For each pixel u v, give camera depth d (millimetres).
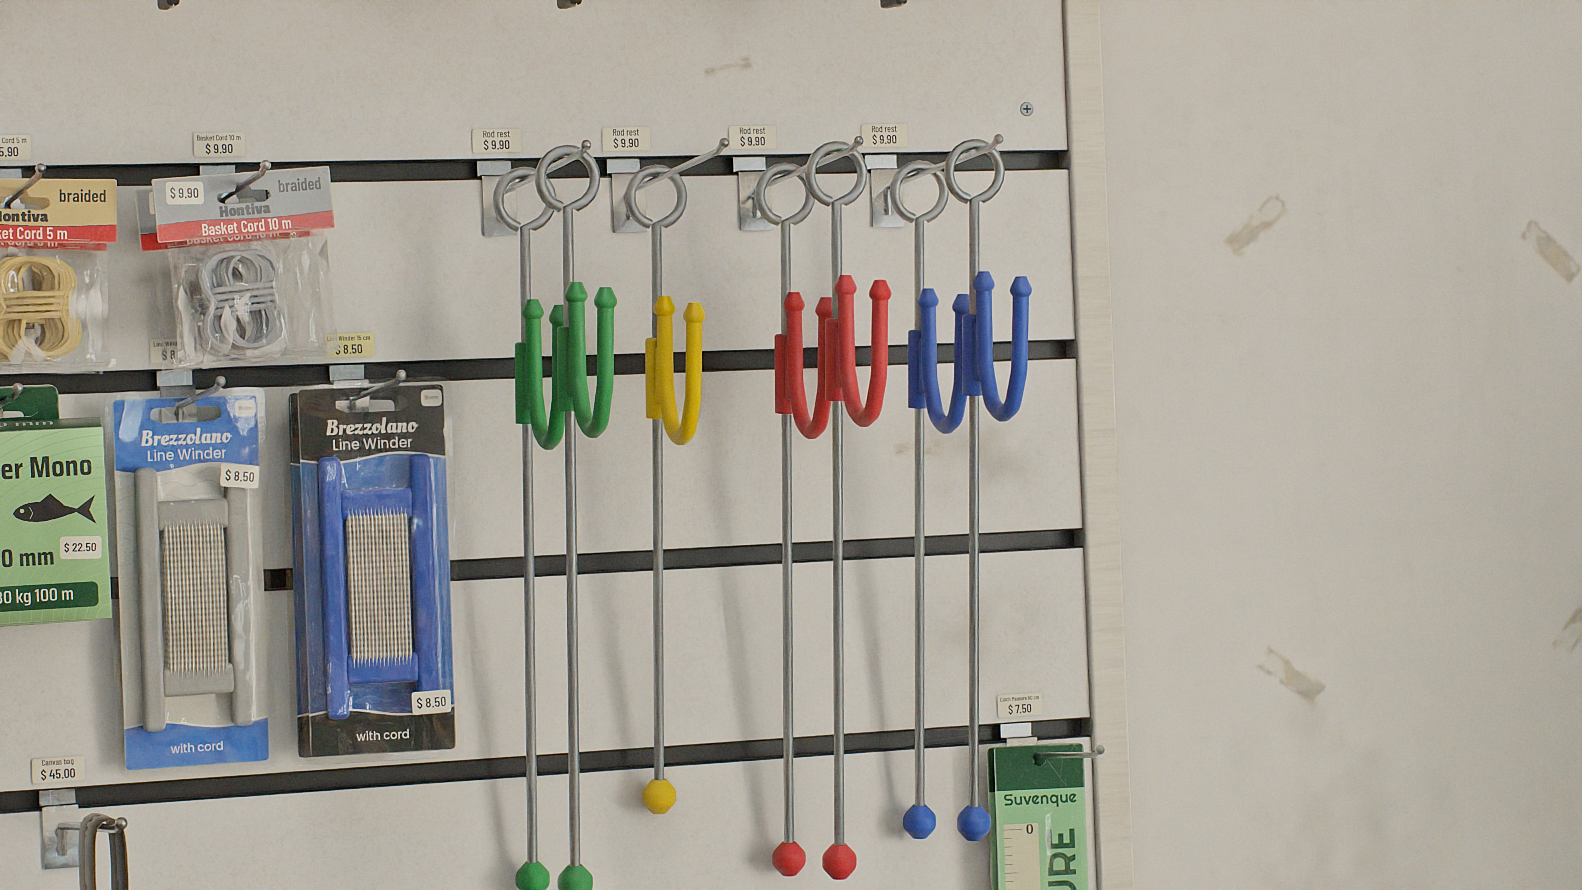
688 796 2242
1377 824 2414
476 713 2200
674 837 2239
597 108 2227
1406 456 2423
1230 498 2382
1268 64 2393
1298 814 2396
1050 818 2289
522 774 2212
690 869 2242
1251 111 2389
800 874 2265
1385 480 2418
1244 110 2387
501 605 2206
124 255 2135
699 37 2248
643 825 2233
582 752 2221
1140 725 2360
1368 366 2414
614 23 2231
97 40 2131
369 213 2182
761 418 2259
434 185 2194
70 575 2038
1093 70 2327
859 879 2277
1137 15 2364
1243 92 2387
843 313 2127
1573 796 2461
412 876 2187
